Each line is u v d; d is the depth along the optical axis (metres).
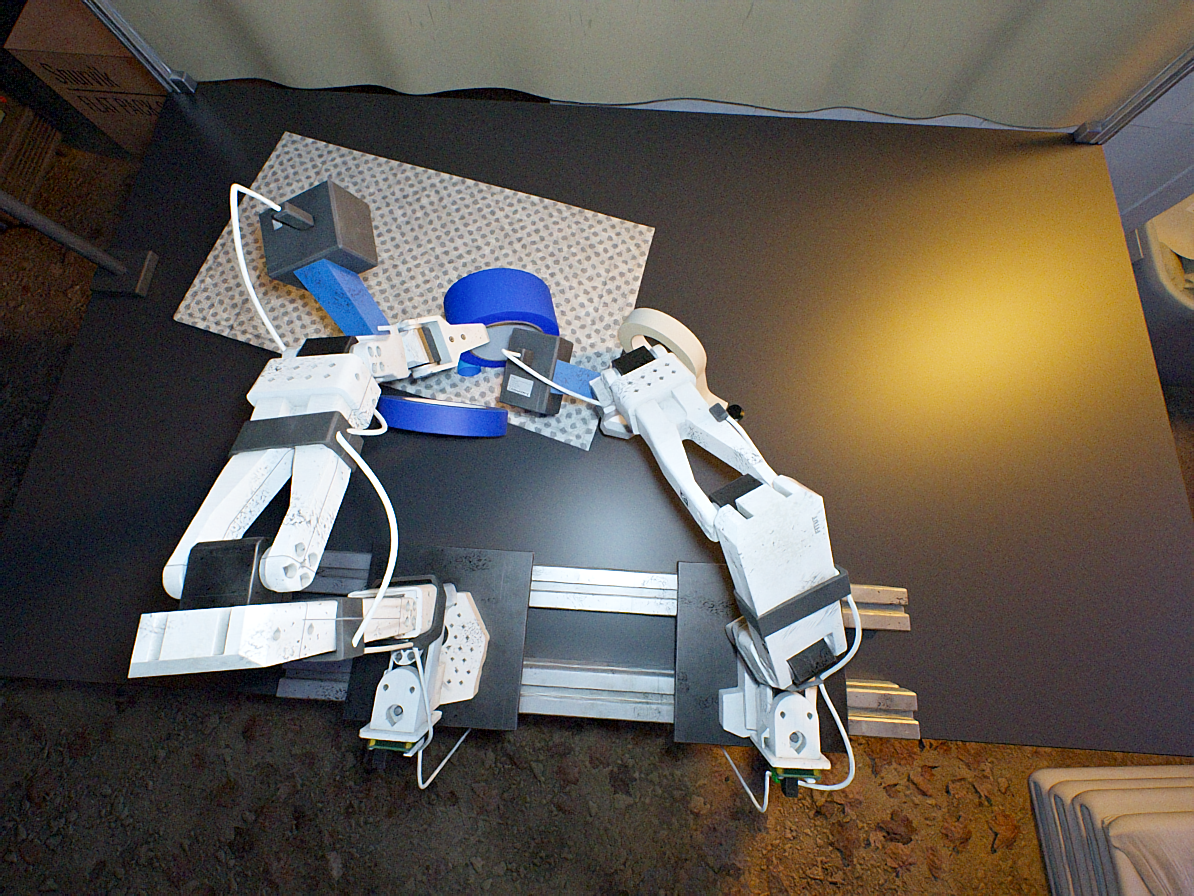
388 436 0.498
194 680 0.438
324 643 0.202
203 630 0.165
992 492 0.487
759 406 0.509
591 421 0.499
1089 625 0.455
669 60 0.563
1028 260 0.556
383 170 0.577
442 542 0.471
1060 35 0.509
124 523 0.474
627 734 1.113
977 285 0.547
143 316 0.530
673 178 0.581
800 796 1.090
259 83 1.196
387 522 0.475
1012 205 0.575
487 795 1.078
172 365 0.516
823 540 0.234
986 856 1.063
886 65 0.556
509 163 0.585
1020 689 0.441
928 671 0.444
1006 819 1.076
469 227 0.557
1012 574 0.467
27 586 0.458
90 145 1.528
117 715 1.121
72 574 0.461
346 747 1.107
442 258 0.547
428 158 0.586
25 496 0.480
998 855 1.063
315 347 0.260
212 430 0.498
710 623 0.410
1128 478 0.492
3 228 1.370
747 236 0.561
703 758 1.107
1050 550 0.473
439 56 0.571
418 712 0.328
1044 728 0.433
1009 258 0.556
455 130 0.597
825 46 0.531
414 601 0.300
